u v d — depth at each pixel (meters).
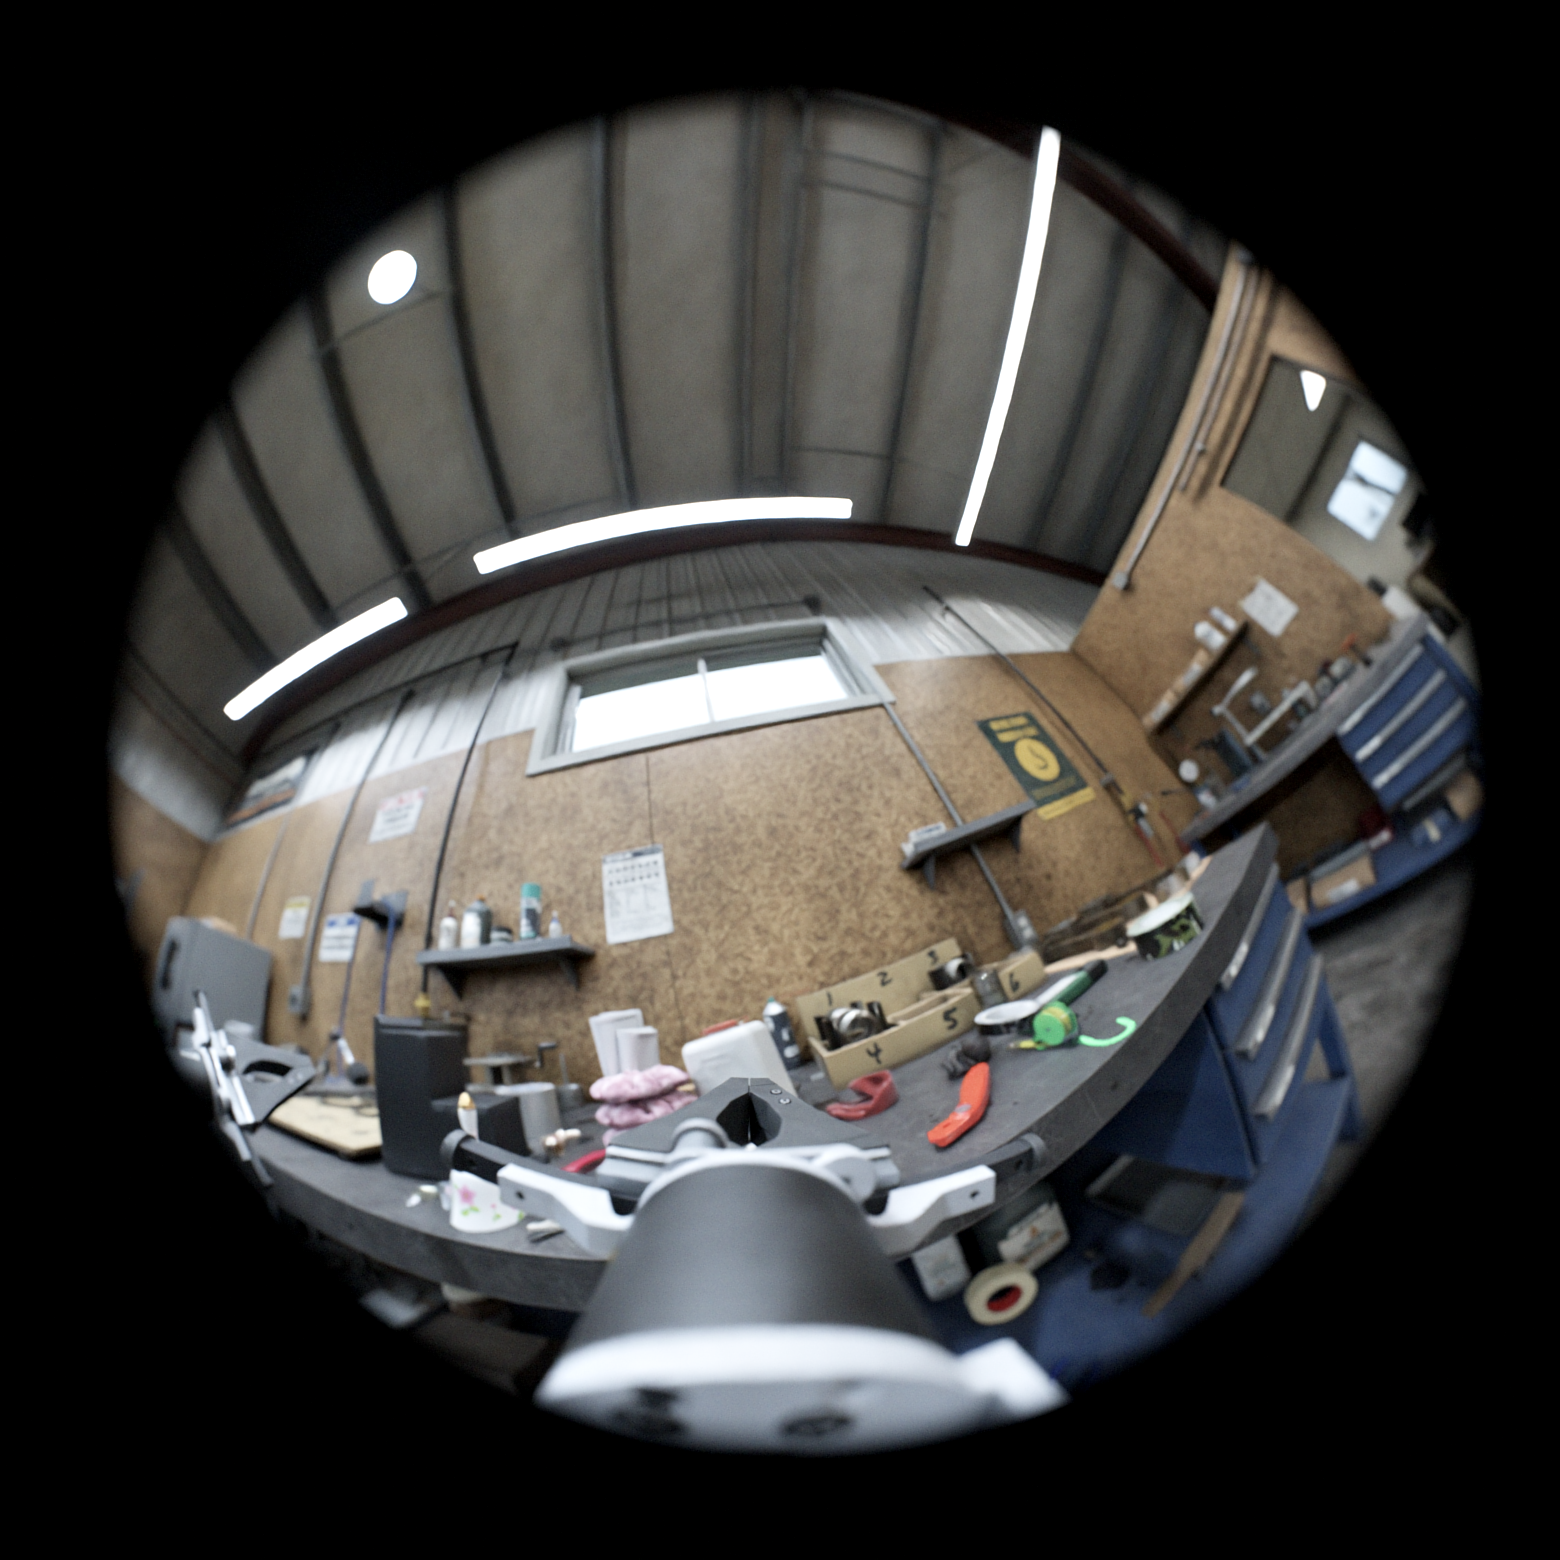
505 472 1.798
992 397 1.388
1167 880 0.529
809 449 2.555
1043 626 2.419
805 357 1.915
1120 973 0.371
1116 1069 0.192
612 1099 0.293
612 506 2.506
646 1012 0.800
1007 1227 0.278
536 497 2.096
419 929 0.797
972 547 3.311
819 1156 0.054
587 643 1.877
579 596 2.305
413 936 0.775
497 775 1.237
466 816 1.101
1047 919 1.005
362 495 1.069
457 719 1.454
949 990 0.704
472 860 0.996
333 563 1.265
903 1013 0.674
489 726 1.433
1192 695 1.370
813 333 1.727
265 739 1.180
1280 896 0.303
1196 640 1.256
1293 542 0.505
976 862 1.140
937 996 0.697
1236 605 0.948
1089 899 1.043
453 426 1.246
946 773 1.380
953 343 1.758
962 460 2.834
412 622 2.076
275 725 1.291
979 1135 0.197
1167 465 0.974
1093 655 2.039
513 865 1.012
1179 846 1.182
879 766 1.381
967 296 1.317
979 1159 0.059
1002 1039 0.405
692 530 2.901
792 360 1.845
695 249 0.885
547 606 2.225
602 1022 0.439
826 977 0.902
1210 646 1.110
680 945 0.930
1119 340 1.261
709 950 0.930
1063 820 1.262
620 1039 0.432
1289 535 0.511
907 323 1.642
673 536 2.870
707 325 1.498
